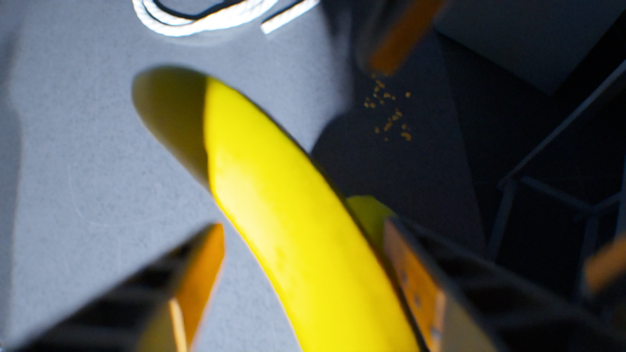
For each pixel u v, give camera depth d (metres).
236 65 0.393
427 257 0.082
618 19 1.621
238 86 0.382
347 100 0.373
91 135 0.361
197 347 0.281
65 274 0.304
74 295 0.297
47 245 0.315
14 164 0.349
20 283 0.300
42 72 0.399
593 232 1.103
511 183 1.176
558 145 0.955
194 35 0.413
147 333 0.055
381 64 0.080
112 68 0.397
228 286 0.301
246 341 0.283
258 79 0.385
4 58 0.412
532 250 1.220
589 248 1.083
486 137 1.400
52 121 0.370
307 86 0.381
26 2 0.455
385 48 0.075
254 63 0.394
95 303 0.064
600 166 1.345
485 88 1.494
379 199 0.330
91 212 0.328
